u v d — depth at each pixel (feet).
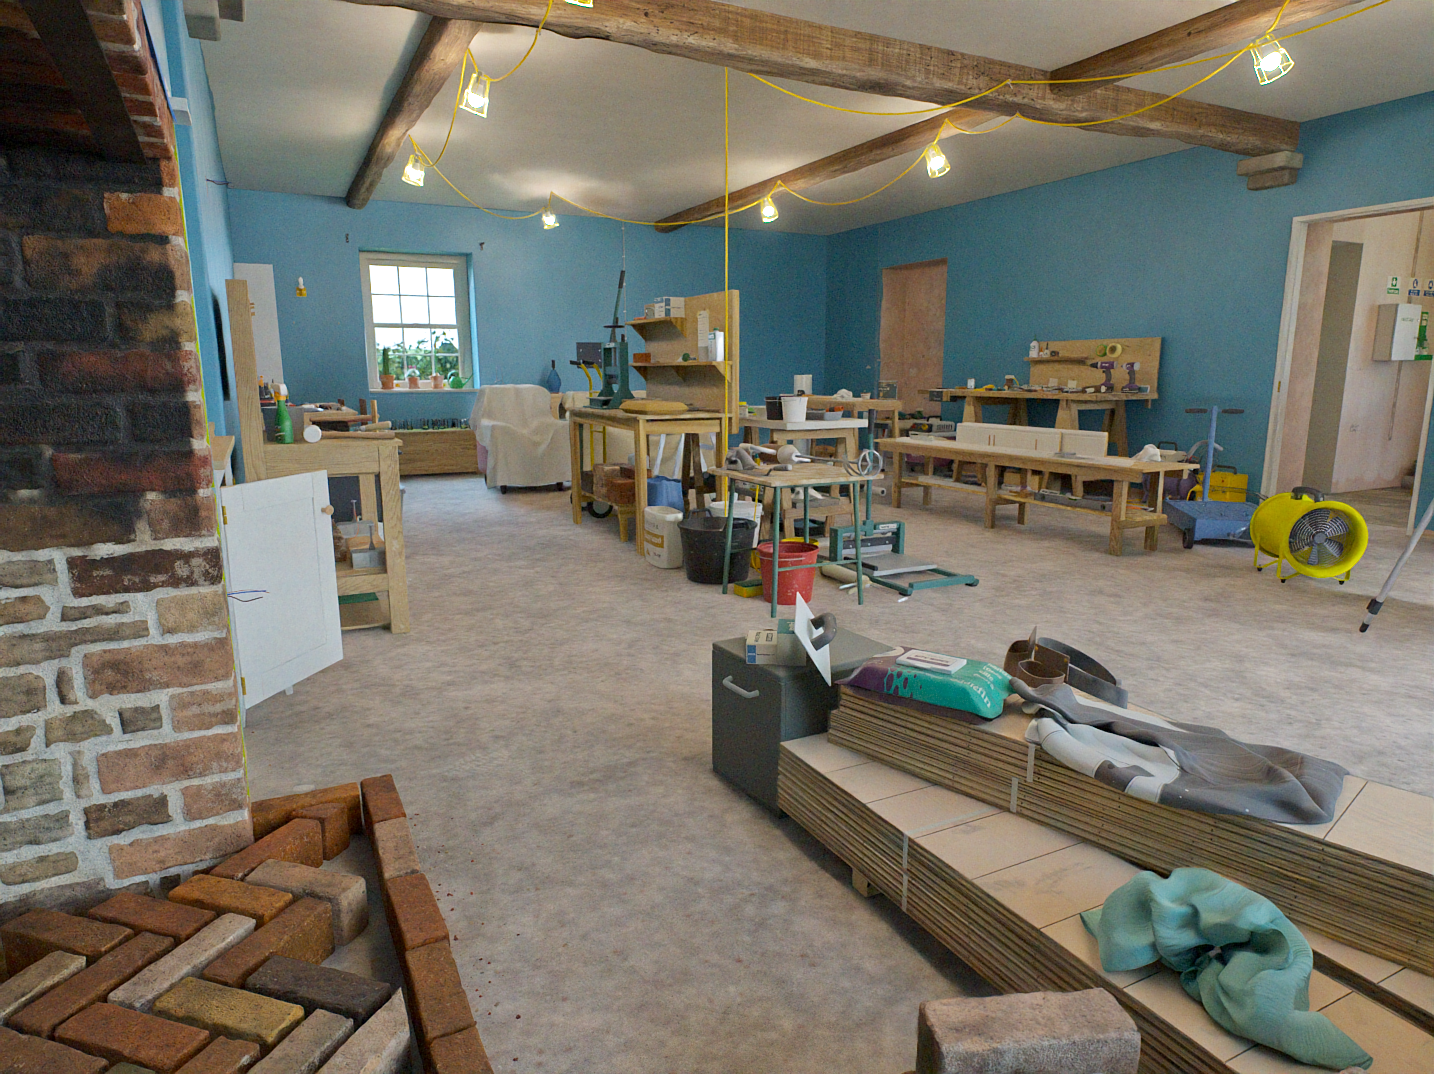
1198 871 4.141
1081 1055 3.404
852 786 5.994
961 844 5.259
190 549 5.449
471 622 12.294
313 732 8.565
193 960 4.730
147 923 5.043
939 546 17.508
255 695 8.110
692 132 20.475
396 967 5.189
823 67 14.265
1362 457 25.219
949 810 5.665
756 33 13.587
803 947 5.361
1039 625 12.092
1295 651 10.956
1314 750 8.113
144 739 5.526
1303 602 13.253
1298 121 19.672
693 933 5.497
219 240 15.097
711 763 7.872
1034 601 13.343
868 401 23.319
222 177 22.868
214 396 10.139
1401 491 25.242
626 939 5.440
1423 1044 3.695
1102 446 17.550
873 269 33.741
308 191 27.112
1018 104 16.245
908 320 34.139
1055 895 4.747
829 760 6.394
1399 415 25.726
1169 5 13.382
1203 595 13.676
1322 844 4.354
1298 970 3.674
